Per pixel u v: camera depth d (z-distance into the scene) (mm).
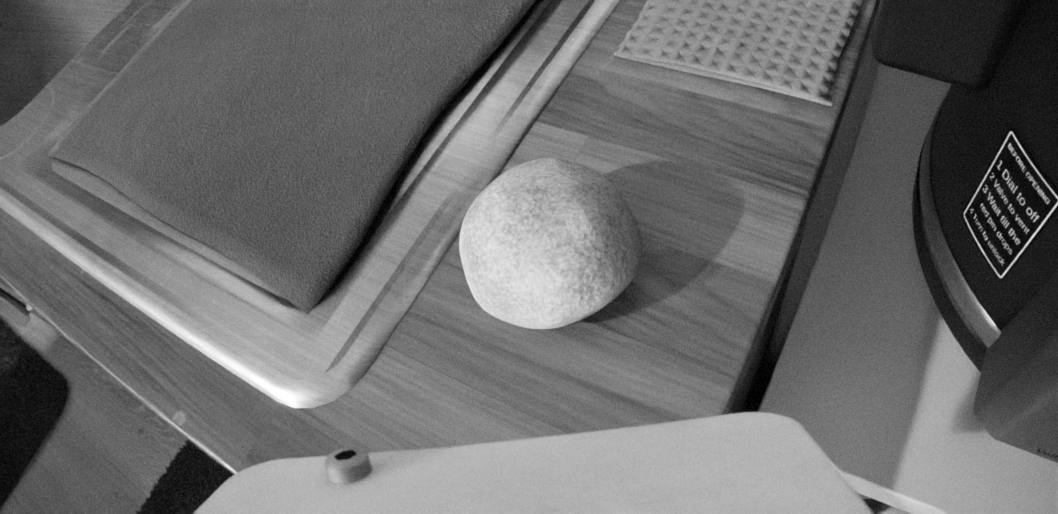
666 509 66
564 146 314
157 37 449
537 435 242
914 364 322
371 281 291
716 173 289
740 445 77
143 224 350
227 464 259
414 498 76
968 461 290
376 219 316
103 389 1405
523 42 361
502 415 248
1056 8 186
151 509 1211
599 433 87
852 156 399
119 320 312
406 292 283
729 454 75
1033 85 212
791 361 338
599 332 259
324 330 282
